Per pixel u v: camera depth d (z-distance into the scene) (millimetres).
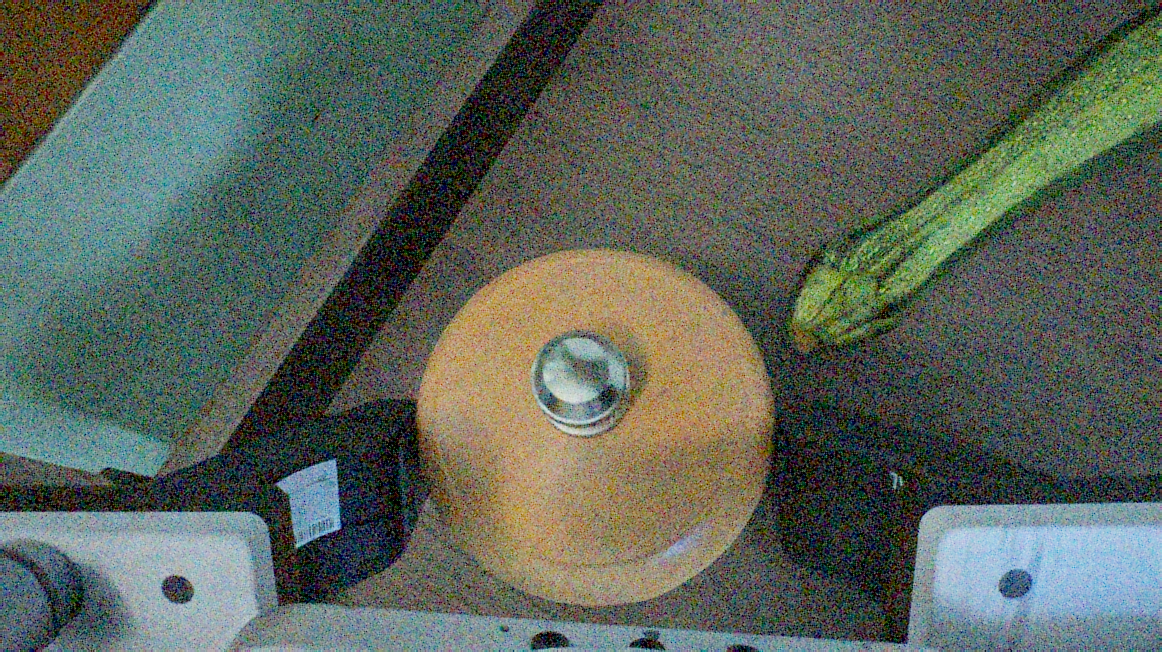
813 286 224
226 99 275
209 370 338
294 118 310
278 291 355
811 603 232
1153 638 71
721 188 276
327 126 330
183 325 310
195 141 272
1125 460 236
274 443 121
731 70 290
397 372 266
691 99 288
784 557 237
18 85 208
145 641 73
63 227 241
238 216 309
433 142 246
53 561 69
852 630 229
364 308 255
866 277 220
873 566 116
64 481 1113
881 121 278
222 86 270
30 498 77
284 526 78
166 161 265
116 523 72
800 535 125
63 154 230
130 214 262
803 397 142
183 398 331
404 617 56
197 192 284
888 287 226
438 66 382
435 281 275
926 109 278
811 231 268
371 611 56
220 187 293
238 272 325
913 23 289
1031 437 240
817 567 123
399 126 377
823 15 293
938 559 69
